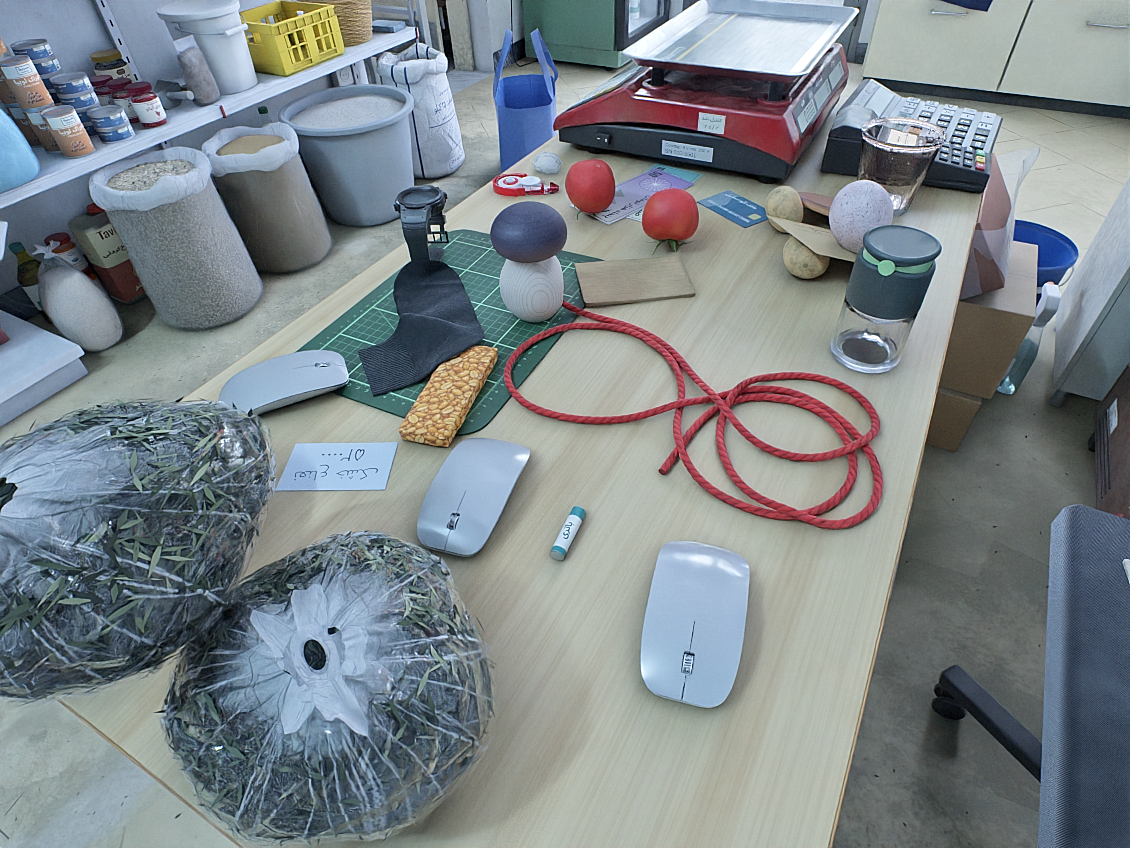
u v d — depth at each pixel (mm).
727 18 989
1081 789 583
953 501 1402
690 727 368
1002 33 2841
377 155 2221
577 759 358
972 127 927
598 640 407
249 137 2061
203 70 1928
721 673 374
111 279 2010
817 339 617
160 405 344
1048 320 1497
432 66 2420
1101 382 1495
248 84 2062
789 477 497
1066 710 640
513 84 2585
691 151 867
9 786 1057
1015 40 2851
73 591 262
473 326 641
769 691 381
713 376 584
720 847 326
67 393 1770
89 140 1717
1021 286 1332
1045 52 2811
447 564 452
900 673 1138
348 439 543
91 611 265
